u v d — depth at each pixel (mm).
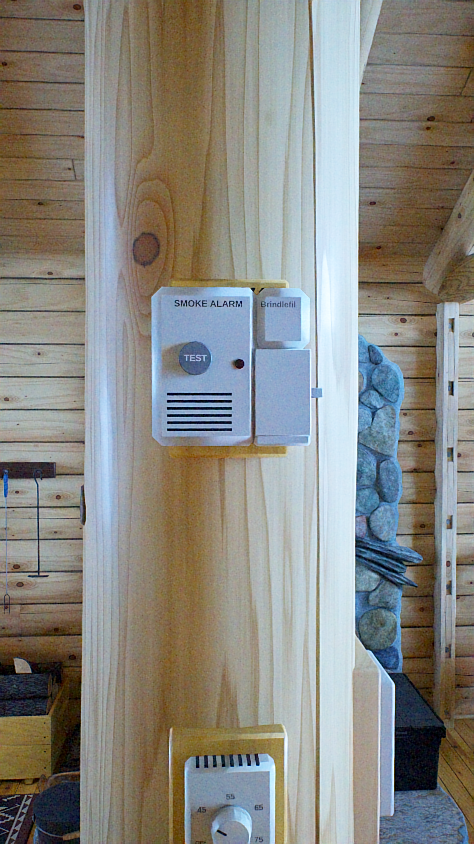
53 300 3743
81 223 3561
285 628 598
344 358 636
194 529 585
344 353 636
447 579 3844
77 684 3819
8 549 3773
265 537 591
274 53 583
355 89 660
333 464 627
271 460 591
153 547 594
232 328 529
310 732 612
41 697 3402
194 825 554
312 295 605
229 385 530
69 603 3827
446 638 3855
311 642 611
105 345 625
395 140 3125
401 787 3159
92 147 641
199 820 554
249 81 579
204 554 585
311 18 596
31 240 3669
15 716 3301
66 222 3550
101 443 634
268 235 585
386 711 694
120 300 610
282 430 534
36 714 3329
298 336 533
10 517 3766
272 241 586
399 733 3125
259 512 589
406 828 2891
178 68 578
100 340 632
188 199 578
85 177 676
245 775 555
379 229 3676
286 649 599
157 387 529
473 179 3214
